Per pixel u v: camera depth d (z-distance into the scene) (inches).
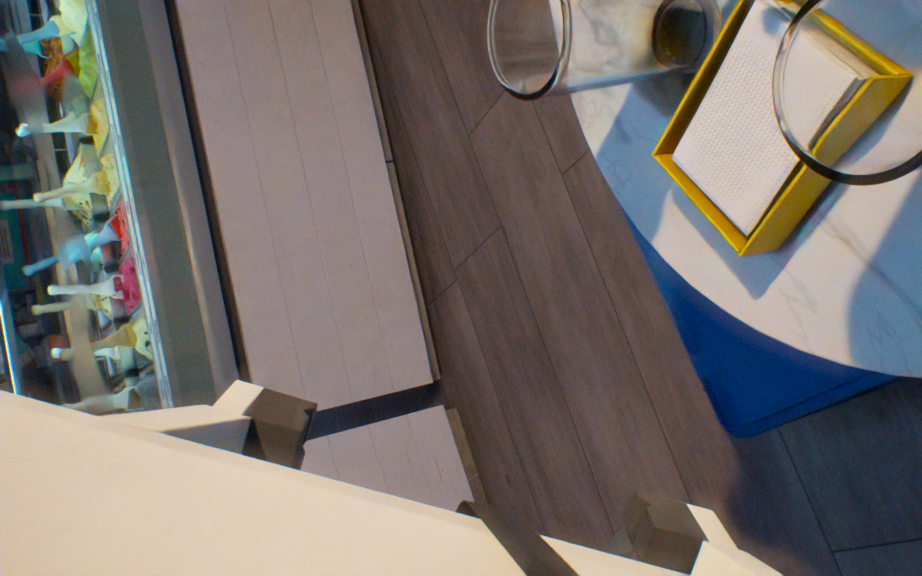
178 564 2.84
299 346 91.77
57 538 2.79
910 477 52.17
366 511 3.57
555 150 77.64
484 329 93.20
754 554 64.11
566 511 84.80
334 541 3.26
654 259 50.80
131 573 2.72
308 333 92.55
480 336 94.16
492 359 92.69
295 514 3.37
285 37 97.73
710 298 25.18
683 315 49.42
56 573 2.62
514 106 82.12
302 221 94.60
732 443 64.35
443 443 96.42
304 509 3.43
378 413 122.13
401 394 114.38
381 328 97.02
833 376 41.32
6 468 3.10
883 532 54.36
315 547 3.18
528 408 87.96
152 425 4.47
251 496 3.41
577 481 82.41
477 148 88.94
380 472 91.73
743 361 46.05
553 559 3.28
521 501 91.91
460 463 96.37
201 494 3.31
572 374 80.52
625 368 73.75
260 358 89.40
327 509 3.49
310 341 92.49
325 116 98.43
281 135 95.25
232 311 89.64
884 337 20.53
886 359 20.57
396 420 94.98
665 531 5.26
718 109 22.05
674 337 68.00
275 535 3.18
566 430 82.72
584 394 79.37
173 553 2.89
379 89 106.14
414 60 97.68
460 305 96.98
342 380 93.51
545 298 82.45
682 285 49.13
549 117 77.67
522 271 85.16
